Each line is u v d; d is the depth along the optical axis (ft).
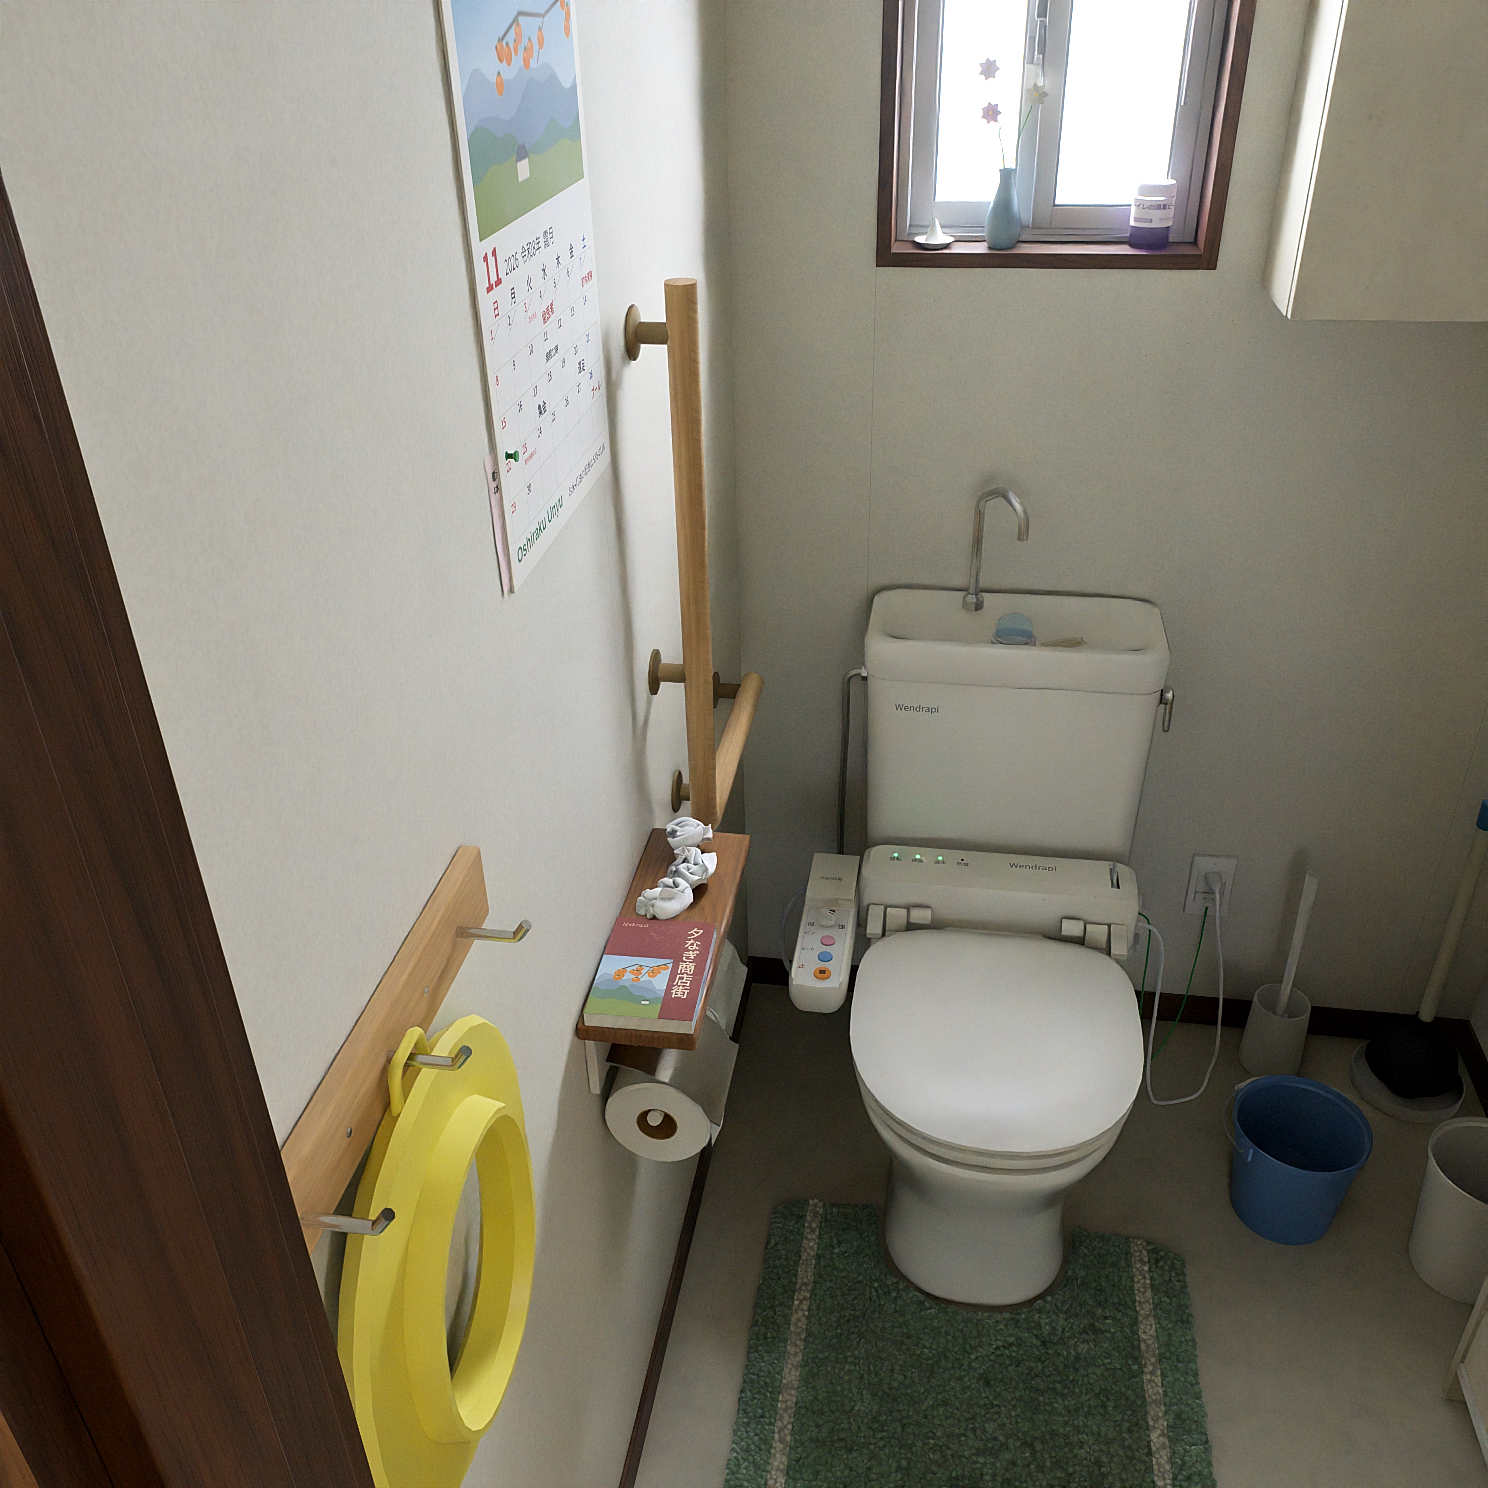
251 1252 0.943
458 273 2.877
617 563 4.380
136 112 1.752
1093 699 6.095
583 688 4.069
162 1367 0.768
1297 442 6.030
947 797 6.504
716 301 5.774
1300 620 6.453
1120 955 6.137
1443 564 6.202
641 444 4.601
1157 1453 5.554
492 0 2.941
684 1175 6.372
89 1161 0.688
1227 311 5.798
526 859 3.615
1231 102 5.372
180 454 1.900
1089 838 6.494
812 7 5.469
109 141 1.702
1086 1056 5.551
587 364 3.851
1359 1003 7.537
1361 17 4.655
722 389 6.047
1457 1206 5.917
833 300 6.049
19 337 0.721
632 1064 4.442
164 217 1.827
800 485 6.522
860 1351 6.001
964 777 6.428
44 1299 0.702
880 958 6.135
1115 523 6.359
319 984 2.438
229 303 2.000
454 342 2.880
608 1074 4.710
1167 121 5.680
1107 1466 5.510
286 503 2.207
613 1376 5.104
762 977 8.139
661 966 4.361
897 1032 5.702
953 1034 5.676
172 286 1.855
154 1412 0.762
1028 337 5.991
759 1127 7.179
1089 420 6.133
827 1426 5.686
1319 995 7.555
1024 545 6.490
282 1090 2.323
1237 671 6.640
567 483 3.730
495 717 3.294
